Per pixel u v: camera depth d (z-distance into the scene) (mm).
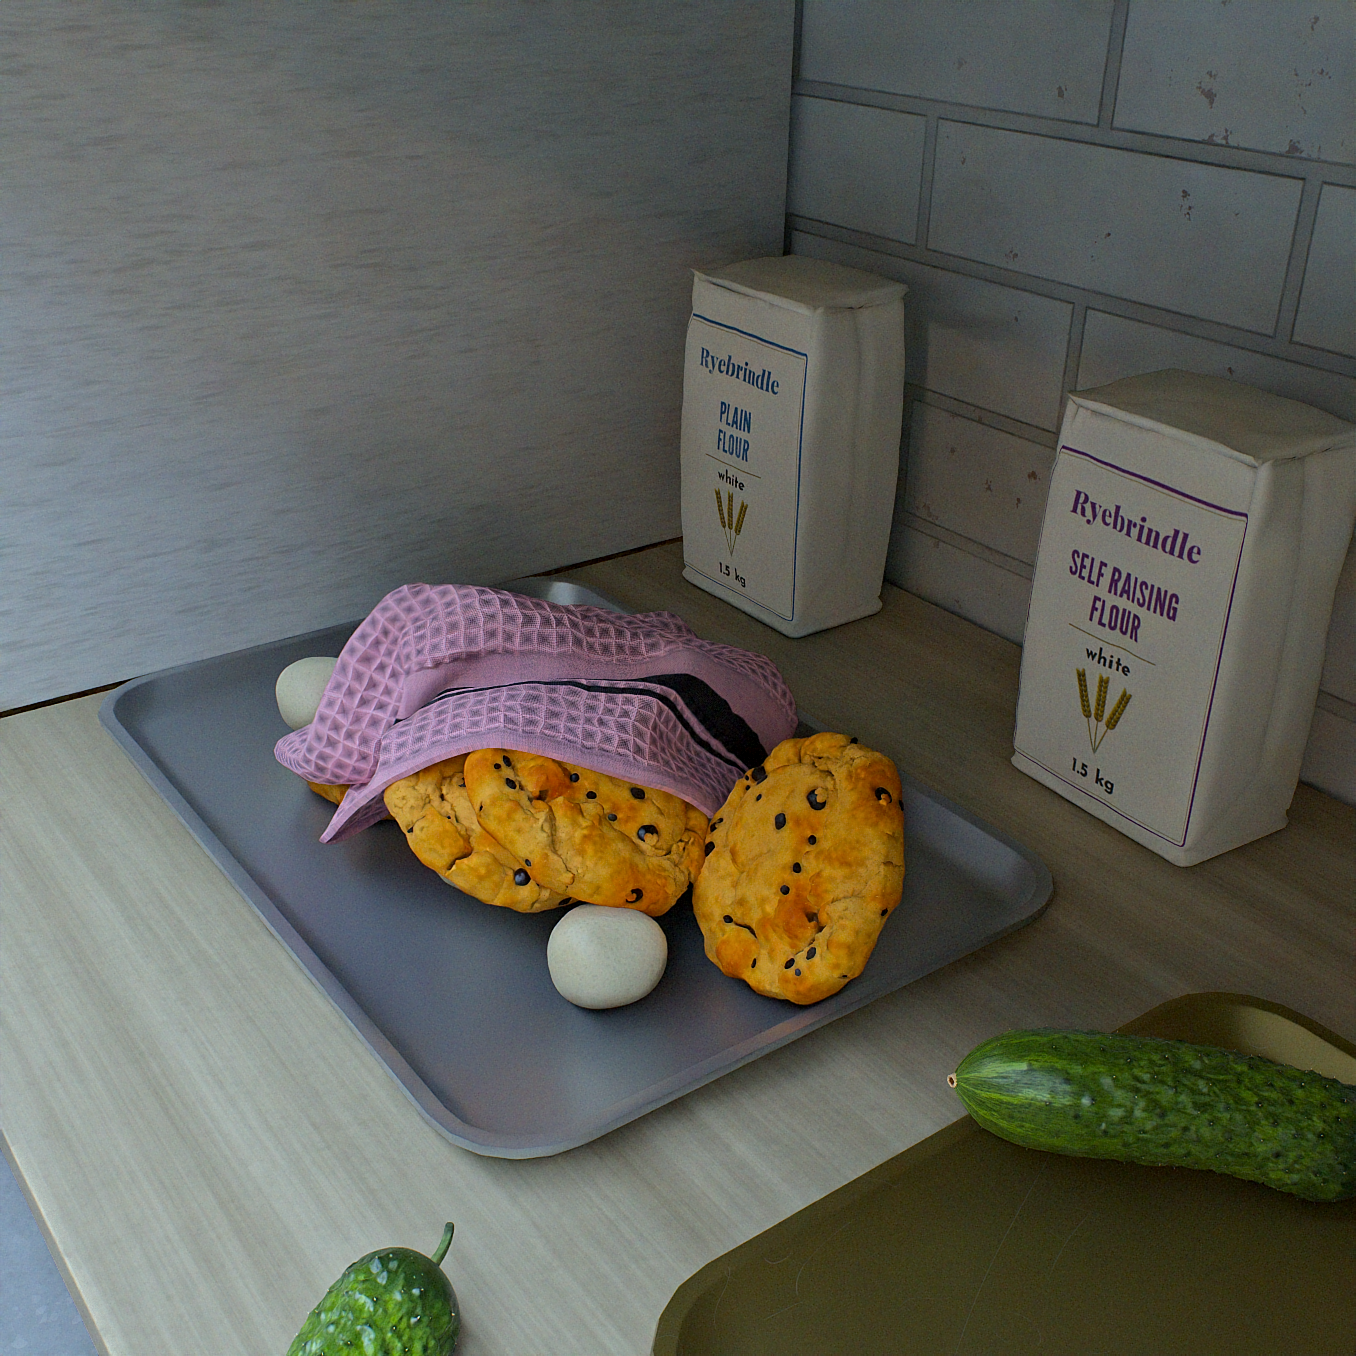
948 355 850
